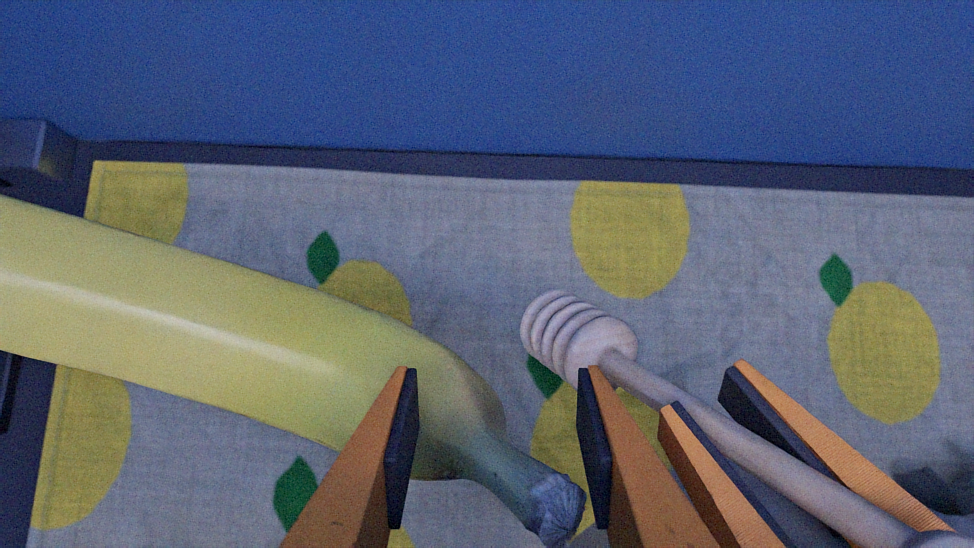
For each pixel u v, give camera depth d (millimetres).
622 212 469
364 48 350
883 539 95
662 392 136
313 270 462
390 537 424
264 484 432
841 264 459
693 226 466
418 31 333
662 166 477
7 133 448
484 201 471
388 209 471
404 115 426
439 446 143
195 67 377
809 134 429
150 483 433
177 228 470
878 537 95
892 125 412
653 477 101
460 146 471
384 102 410
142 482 433
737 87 374
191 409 442
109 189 476
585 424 128
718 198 470
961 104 383
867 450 432
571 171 476
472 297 457
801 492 106
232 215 471
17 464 437
